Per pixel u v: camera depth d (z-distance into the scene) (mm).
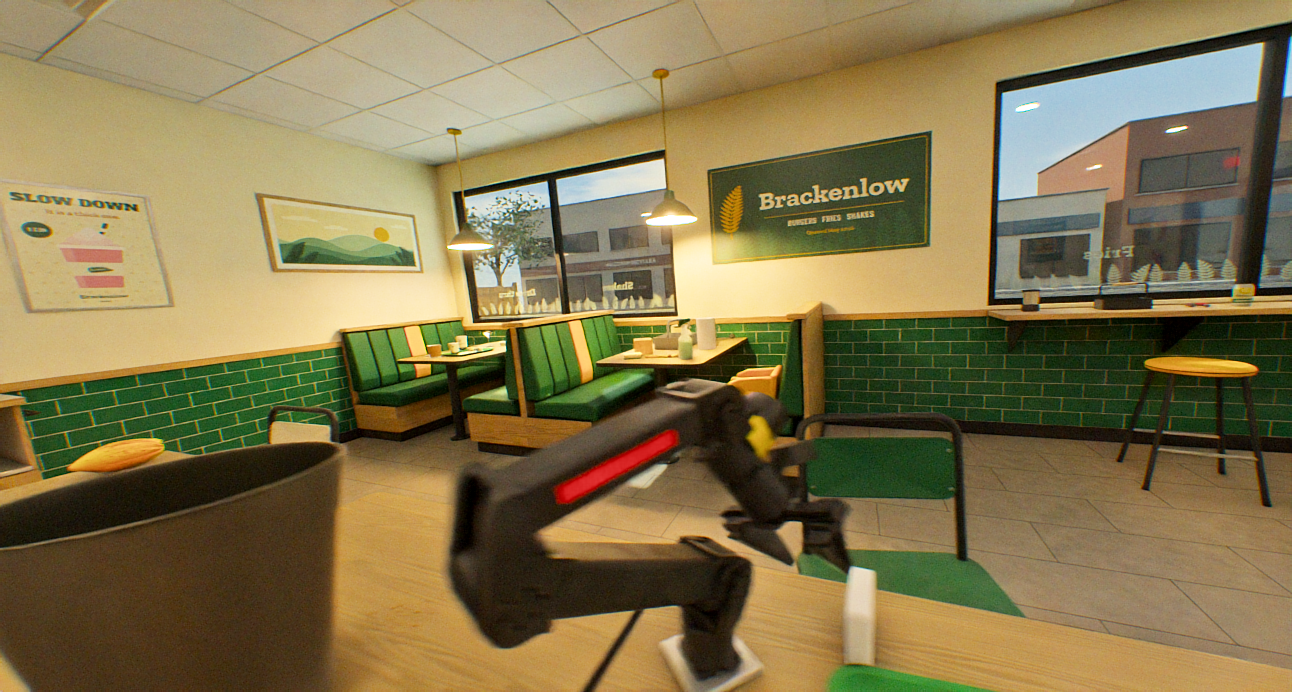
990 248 2803
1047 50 2504
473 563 316
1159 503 1980
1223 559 1592
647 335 3819
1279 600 1389
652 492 2400
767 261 3318
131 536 340
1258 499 1962
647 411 416
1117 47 2391
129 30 2077
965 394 2944
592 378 3481
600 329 3668
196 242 2831
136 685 356
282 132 3265
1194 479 2172
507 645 292
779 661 493
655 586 401
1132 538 1744
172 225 2732
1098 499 2045
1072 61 2471
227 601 383
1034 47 2524
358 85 2731
